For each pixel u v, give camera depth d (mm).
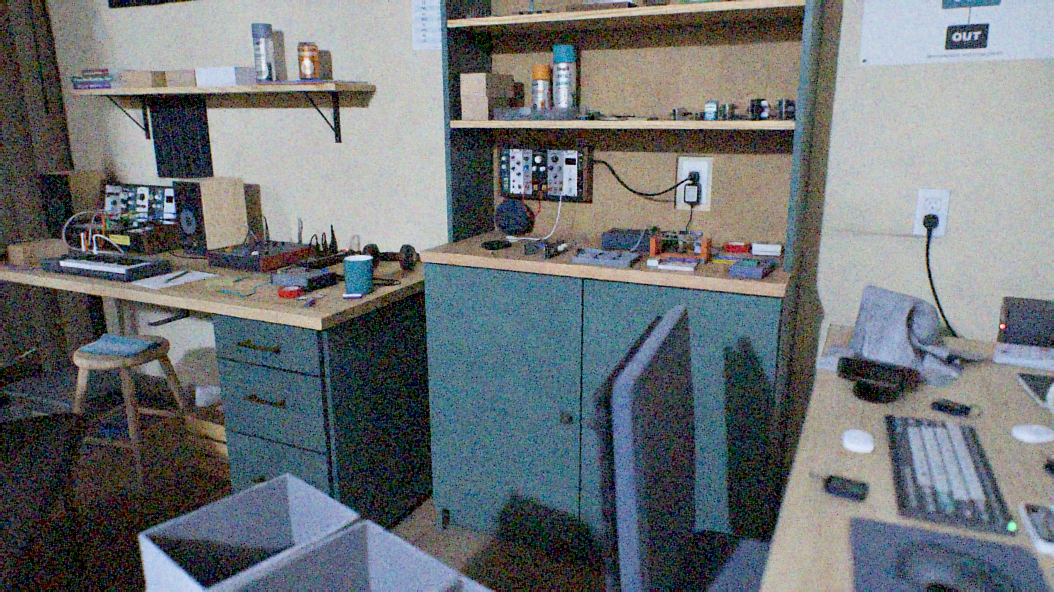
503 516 2064
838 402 1255
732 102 1911
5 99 3136
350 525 1053
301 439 1939
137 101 2913
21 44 3006
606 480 968
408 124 2384
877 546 838
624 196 2096
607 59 2029
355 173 2522
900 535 859
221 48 2660
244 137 2708
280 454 1988
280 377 1921
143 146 2956
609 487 971
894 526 878
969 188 1740
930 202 1776
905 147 1779
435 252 1960
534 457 1973
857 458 1056
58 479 1626
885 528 874
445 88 1985
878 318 1445
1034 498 945
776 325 1612
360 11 2367
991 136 1698
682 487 1185
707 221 2009
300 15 2474
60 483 1623
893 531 868
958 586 730
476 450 2053
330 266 2365
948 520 881
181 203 2530
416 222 2457
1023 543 849
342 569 1030
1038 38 1618
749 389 1671
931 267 1813
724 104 1774
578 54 2062
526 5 2096
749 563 1270
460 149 2071
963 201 1751
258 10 2547
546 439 1943
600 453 962
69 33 2998
